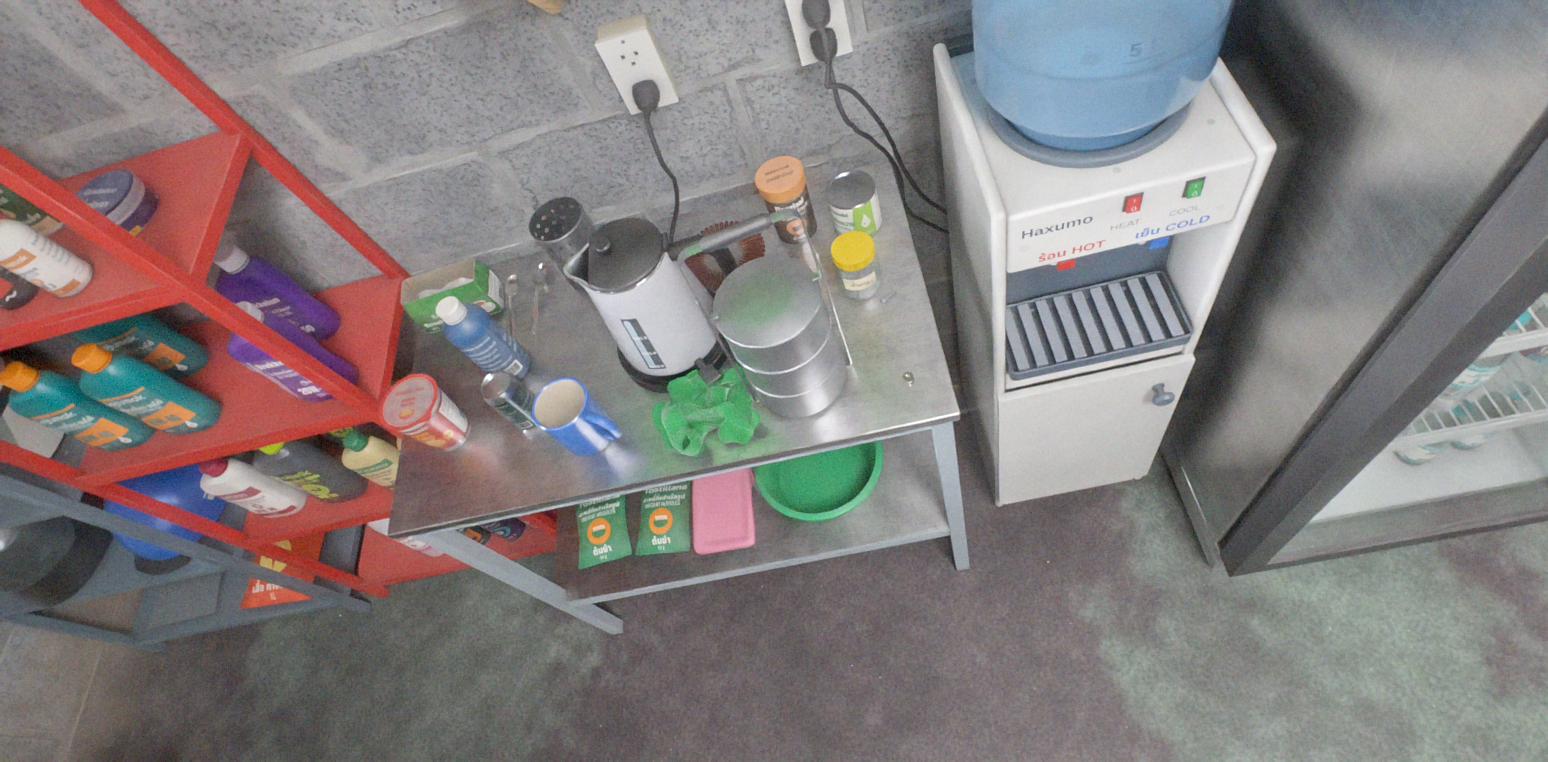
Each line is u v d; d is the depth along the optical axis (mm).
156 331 1295
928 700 1551
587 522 1581
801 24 1031
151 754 1907
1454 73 651
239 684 1945
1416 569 1460
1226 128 877
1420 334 765
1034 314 1232
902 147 1291
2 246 912
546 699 1739
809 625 1680
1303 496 1076
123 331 1258
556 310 1271
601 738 1668
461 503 1129
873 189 1129
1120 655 1509
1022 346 1209
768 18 1063
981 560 1661
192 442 1293
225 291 1213
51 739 1780
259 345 1050
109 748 1892
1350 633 1436
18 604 1689
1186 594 1534
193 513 1623
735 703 1637
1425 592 1439
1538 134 592
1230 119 882
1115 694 1478
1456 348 741
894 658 1606
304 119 1118
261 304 1239
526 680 1772
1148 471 1668
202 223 999
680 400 1108
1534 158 607
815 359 956
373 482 1596
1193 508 1535
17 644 1757
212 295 975
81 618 1897
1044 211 885
